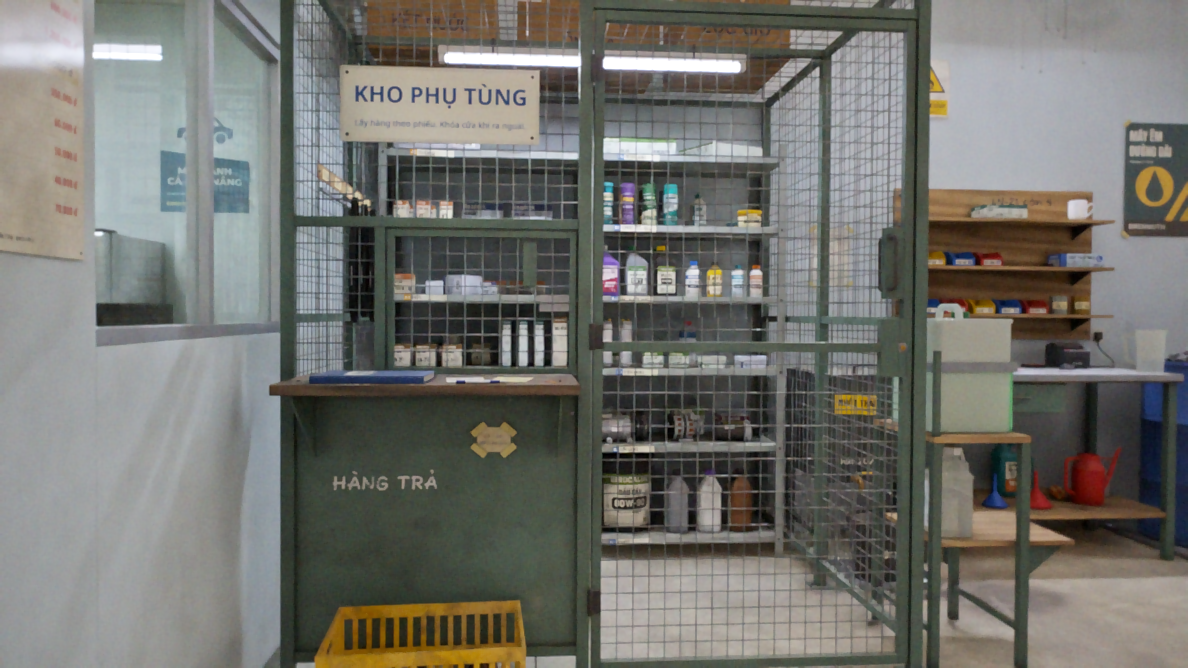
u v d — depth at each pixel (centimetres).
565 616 256.5
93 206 159.8
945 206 440.3
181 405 201.1
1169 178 450.4
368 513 251.4
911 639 263.0
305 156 312.5
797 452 410.9
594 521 255.3
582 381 253.7
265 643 267.2
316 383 222.8
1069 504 405.9
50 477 145.8
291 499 247.8
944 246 440.7
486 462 253.7
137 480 178.5
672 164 392.0
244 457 246.4
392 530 252.0
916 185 260.6
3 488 132.7
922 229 260.7
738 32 358.2
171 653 196.2
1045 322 445.7
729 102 428.2
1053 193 444.6
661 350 255.8
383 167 372.8
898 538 263.9
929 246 440.1
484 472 253.7
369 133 248.2
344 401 250.2
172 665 196.7
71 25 150.1
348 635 251.6
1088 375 382.3
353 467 250.8
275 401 276.6
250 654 252.7
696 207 416.5
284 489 247.6
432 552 253.0
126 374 173.4
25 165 136.6
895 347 261.3
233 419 237.0
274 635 276.8
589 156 252.5
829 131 344.7
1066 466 405.8
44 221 142.0
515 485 254.5
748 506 396.8
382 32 347.0
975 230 441.8
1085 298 432.4
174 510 197.4
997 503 396.6
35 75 139.2
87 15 157.3
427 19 348.2
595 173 253.2
